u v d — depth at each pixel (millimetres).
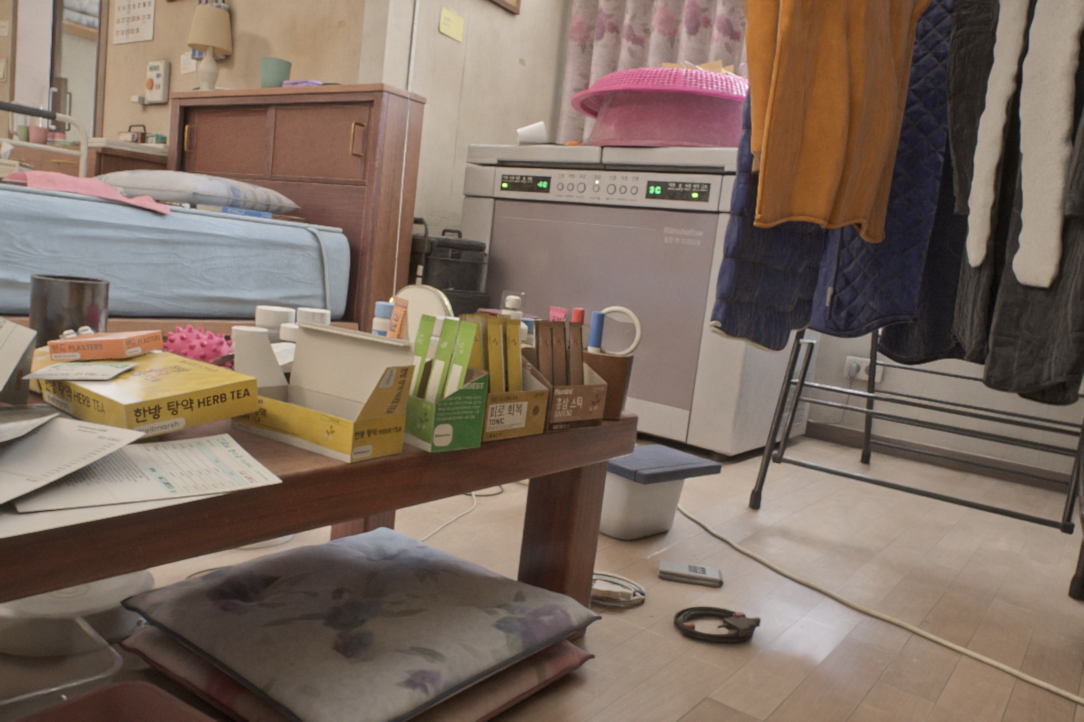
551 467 956
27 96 4406
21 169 2306
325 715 748
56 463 543
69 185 2007
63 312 942
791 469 2425
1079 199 1158
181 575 1207
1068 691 1170
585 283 2631
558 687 1014
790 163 1366
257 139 2845
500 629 930
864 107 1410
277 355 928
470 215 2894
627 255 2538
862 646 1240
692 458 1674
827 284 1918
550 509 1111
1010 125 1488
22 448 561
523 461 909
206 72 3044
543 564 1120
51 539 513
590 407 979
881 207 1569
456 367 798
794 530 1805
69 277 1005
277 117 2752
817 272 1814
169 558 581
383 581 1020
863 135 1430
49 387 704
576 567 1112
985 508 1661
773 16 1320
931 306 1884
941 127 1744
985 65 1456
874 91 1437
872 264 1799
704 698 1029
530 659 988
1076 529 2110
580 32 3442
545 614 979
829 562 1615
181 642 898
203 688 872
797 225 1618
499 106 3244
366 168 2507
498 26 3164
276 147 2760
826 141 1379
